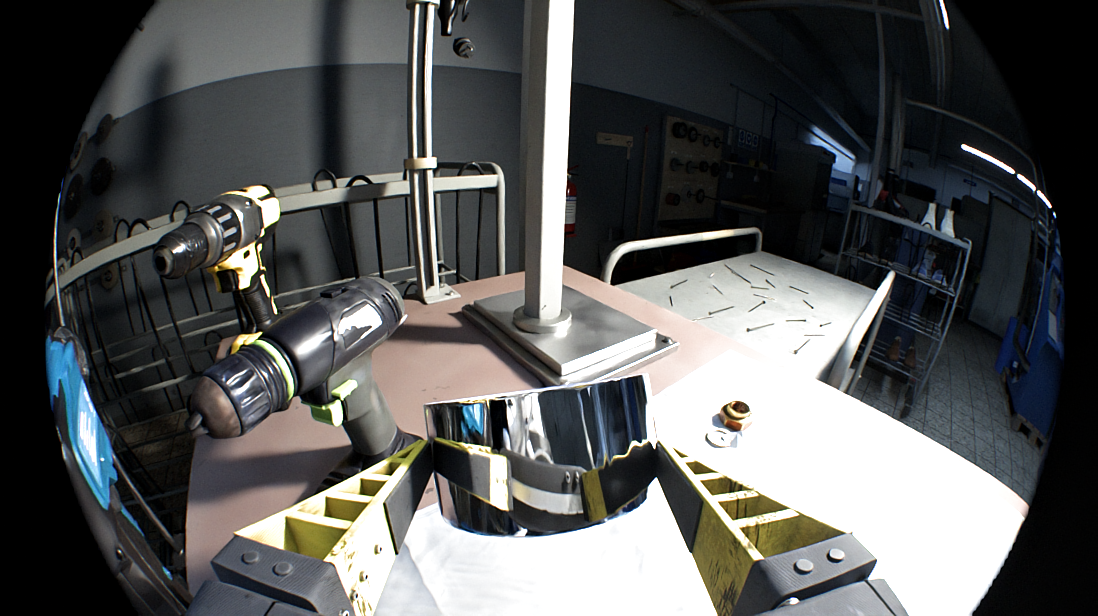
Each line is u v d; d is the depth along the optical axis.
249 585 0.051
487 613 0.206
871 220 2.107
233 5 0.939
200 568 0.171
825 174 4.572
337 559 0.064
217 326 0.719
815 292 0.950
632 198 3.121
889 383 2.038
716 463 0.341
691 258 3.571
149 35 0.591
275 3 1.096
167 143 1.051
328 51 1.412
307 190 0.879
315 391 0.222
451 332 0.584
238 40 1.075
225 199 0.291
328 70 1.460
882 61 1.471
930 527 0.215
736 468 0.333
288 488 0.278
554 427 0.120
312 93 1.465
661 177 3.134
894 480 0.286
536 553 0.255
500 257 0.882
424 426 0.382
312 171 1.634
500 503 0.117
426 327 0.596
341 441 0.347
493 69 1.993
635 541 0.264
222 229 0.268
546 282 0.520
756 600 0.060
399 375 0.467
